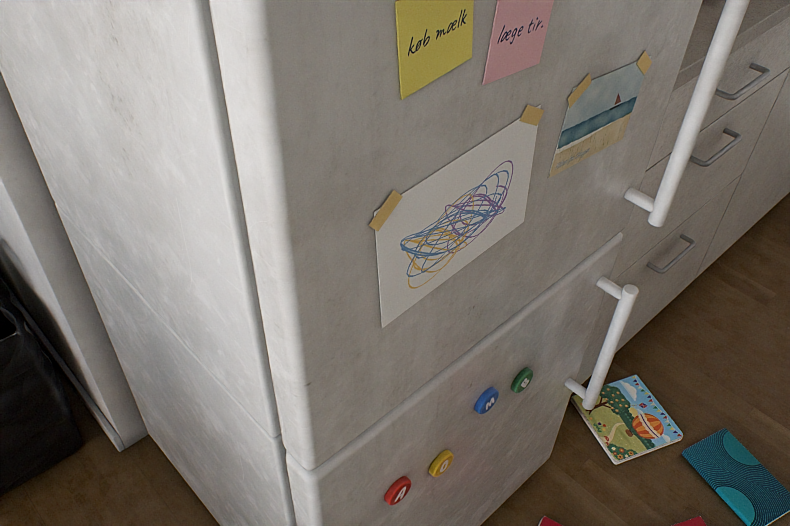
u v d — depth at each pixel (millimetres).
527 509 1431
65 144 828
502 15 535
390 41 466
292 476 772
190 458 1237
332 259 550
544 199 768
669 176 870
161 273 779
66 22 614
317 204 502
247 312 621
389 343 692
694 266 1699
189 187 579
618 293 1035
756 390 1659
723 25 734
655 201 906
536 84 627
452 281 717
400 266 626
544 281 900
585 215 879
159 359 1021
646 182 1130
